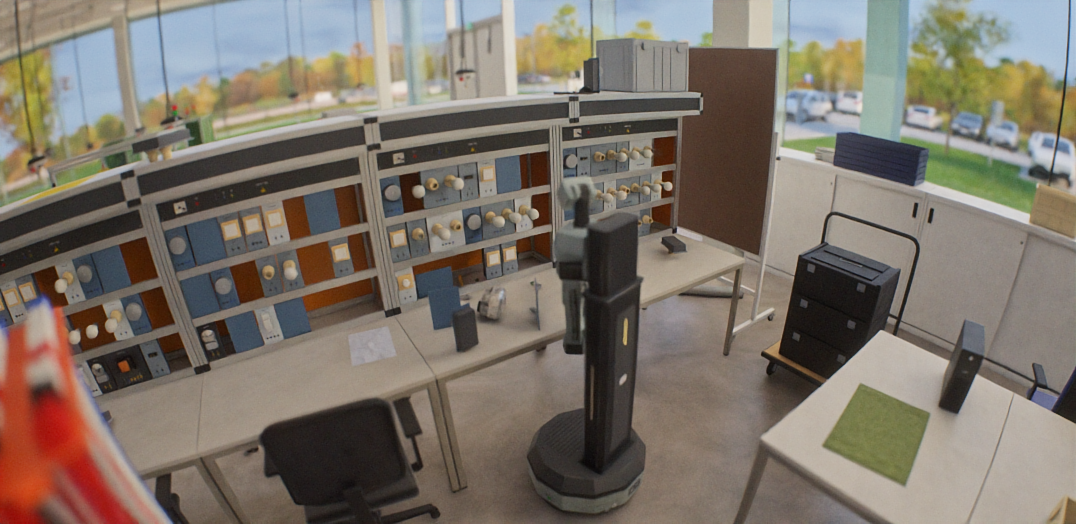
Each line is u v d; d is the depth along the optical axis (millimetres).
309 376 1893
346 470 1464
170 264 1658
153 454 1358
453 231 2446
